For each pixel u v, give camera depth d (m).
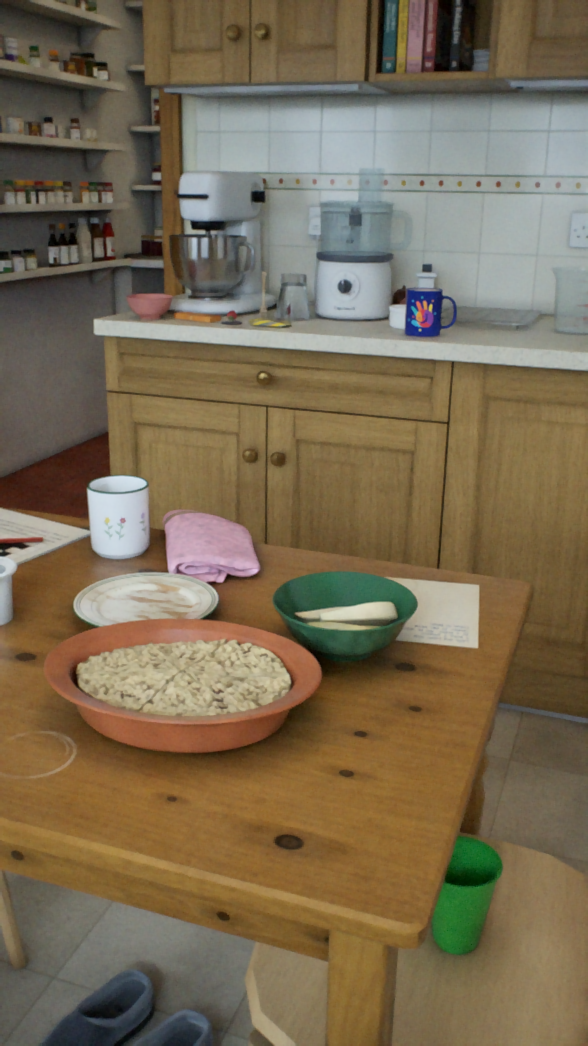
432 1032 0.939
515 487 2.164
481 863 1.052
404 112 2.541
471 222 2.569
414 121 2.540
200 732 0.823
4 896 1.531
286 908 0.682
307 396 2.266
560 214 2.488
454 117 2.503
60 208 4.117
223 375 2.325
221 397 2.343
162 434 2.436
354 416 2.241
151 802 0.780
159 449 2.448
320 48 2.265
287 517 2.382
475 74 2.186
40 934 1.659
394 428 2.217
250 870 0.704
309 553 1.317
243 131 2.701
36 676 0.976
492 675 0.994
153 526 2.526
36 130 4.015
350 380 2.220
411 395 2.187
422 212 2.604
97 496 1.256
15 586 1.193
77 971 1.582
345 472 2.294
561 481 2.125
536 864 1.173
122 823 0.754
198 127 2.741
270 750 0.855
